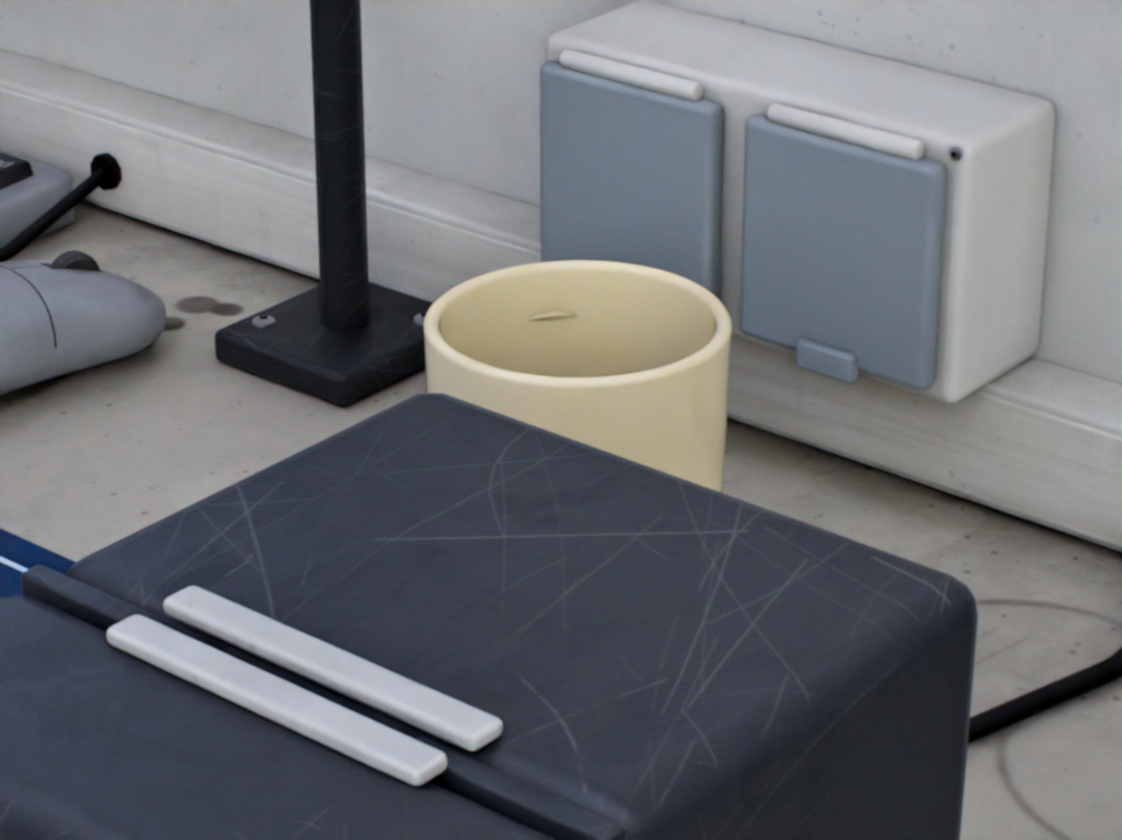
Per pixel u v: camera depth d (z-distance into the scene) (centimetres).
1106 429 83.9
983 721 76.5
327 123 95.0
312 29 94.1
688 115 86.2
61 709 55.0
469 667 56.0
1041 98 84.1
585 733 53.8
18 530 88.7
